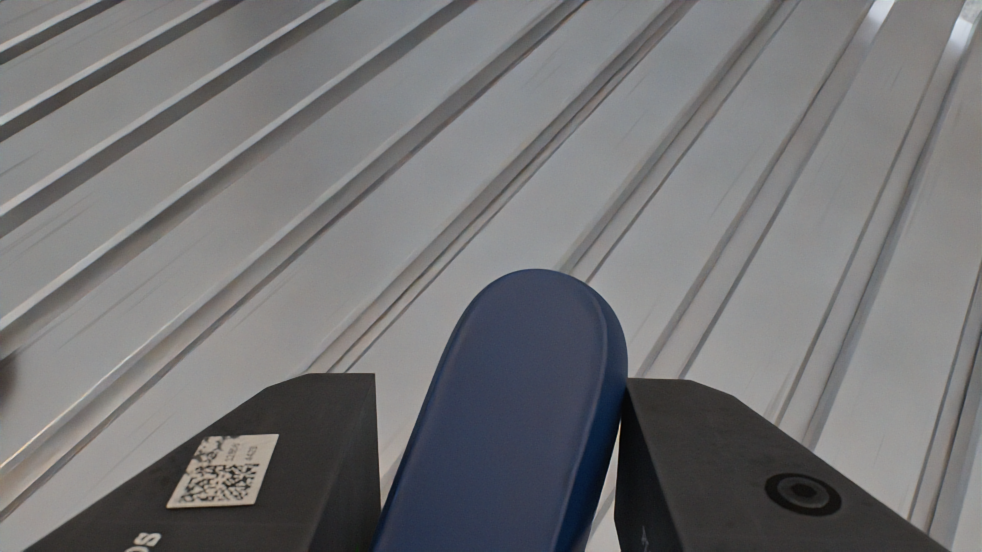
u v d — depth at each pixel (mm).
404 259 207
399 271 206
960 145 258
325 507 81
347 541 93
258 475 85
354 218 216
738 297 207
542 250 213
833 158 248
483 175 231
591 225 222
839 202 235
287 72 257
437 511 97
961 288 215
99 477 162
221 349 185
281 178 224
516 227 218
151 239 216
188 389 177
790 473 87
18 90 242
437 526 96
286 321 191
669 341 211
